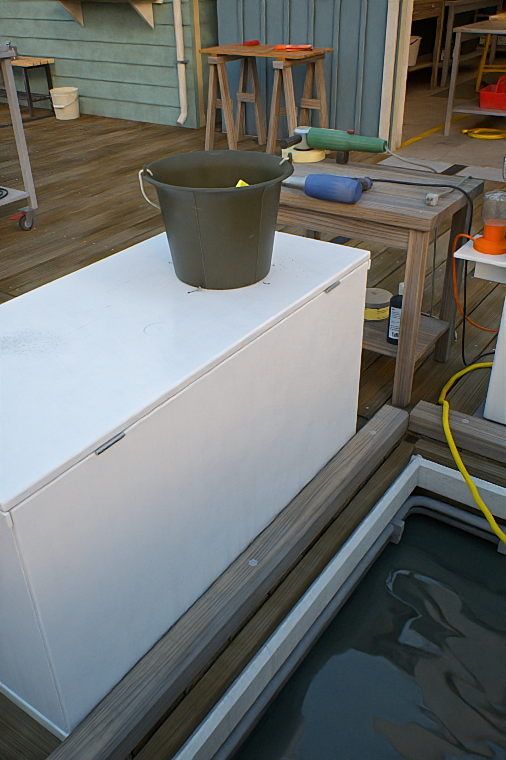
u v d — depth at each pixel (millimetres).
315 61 4620
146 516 1229
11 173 4665
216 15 5561
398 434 2009
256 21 5028
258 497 1576
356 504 1809
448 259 2228
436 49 6902
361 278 1695
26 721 1309
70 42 6128
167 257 1685
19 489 961
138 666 1325
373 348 2198
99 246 3453
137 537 1225
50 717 1261
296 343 1511
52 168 4755
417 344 2196
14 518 966
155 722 1291
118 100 6108
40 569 1039
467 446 1971
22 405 1140
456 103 6433
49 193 4250
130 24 5671
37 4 6151
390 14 4438
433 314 2732
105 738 1205
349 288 1655
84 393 1167
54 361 1262
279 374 1488
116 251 3390
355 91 4833
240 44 4942
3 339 1340
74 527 1076
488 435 1929
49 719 1270
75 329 1369
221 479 1412
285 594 1560
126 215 3859
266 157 1568
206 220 1408
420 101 6555
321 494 1734
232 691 1387
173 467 1255
